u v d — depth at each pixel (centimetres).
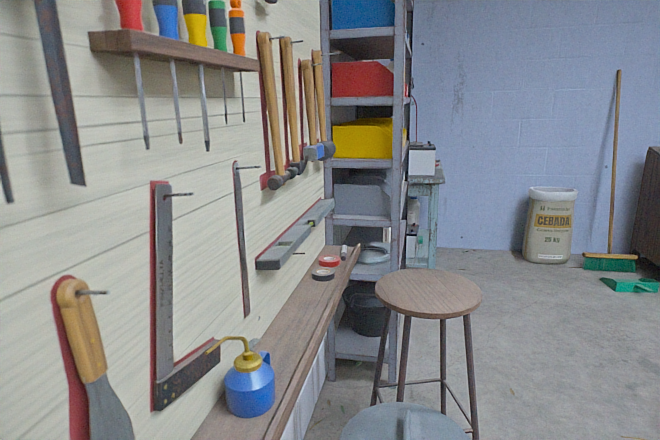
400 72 142.2
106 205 46.8
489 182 320.9
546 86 295.8
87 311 42.1
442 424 104.6
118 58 47.7
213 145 70.1
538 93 298.0
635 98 286.5
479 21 294.0
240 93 79.6
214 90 69.7
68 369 42.4
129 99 49.8
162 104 56.1
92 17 43.8
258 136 89.0
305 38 120.5
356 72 150.6
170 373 58.5
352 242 201.8
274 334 96.2
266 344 92.3
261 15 88.1
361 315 183.4
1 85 34.7
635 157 295.7
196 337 67.0
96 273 45.7
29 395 38.3
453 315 114.3
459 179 325.0
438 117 316.2
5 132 35.2
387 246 195.2
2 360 35.7
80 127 42.8
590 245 317.4
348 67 150.7
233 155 77.6
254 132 86.8
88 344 42.1
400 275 137.3
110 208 47.4
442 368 150.5
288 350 89.9
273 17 95.0
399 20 138.1
